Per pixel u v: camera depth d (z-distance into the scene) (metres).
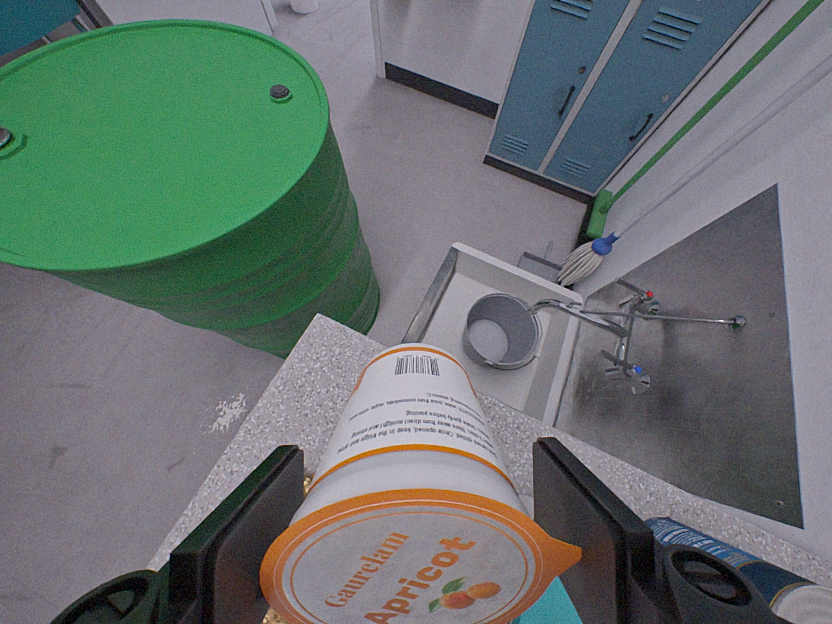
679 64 0.961
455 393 0.088
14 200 0.386
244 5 1.777
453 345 1.182
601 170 1.386
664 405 0.550
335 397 0.292
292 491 0.078
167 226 0.388
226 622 0.051
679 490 0.282
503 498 0.059
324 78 1.883
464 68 1.666
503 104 1.331
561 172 1.486
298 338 0.829
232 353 1.162
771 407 0.386
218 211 0.403
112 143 0.437
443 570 0.062
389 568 0.060
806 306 0.401
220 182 0.423
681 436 0.490
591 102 1.163
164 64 0.517
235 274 0.463
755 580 0.179
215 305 0.519
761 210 0.534
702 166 0.650
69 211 0.386
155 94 0.485
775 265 0.465
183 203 0.404
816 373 0.359
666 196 0.743
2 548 0.885
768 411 0.388
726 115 0.766
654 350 0.638
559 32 1.022
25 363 1.092
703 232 0.653
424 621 0.070
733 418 0.425
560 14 0.982
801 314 0.402
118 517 0.935
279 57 0.549
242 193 0.419
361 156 1.636
